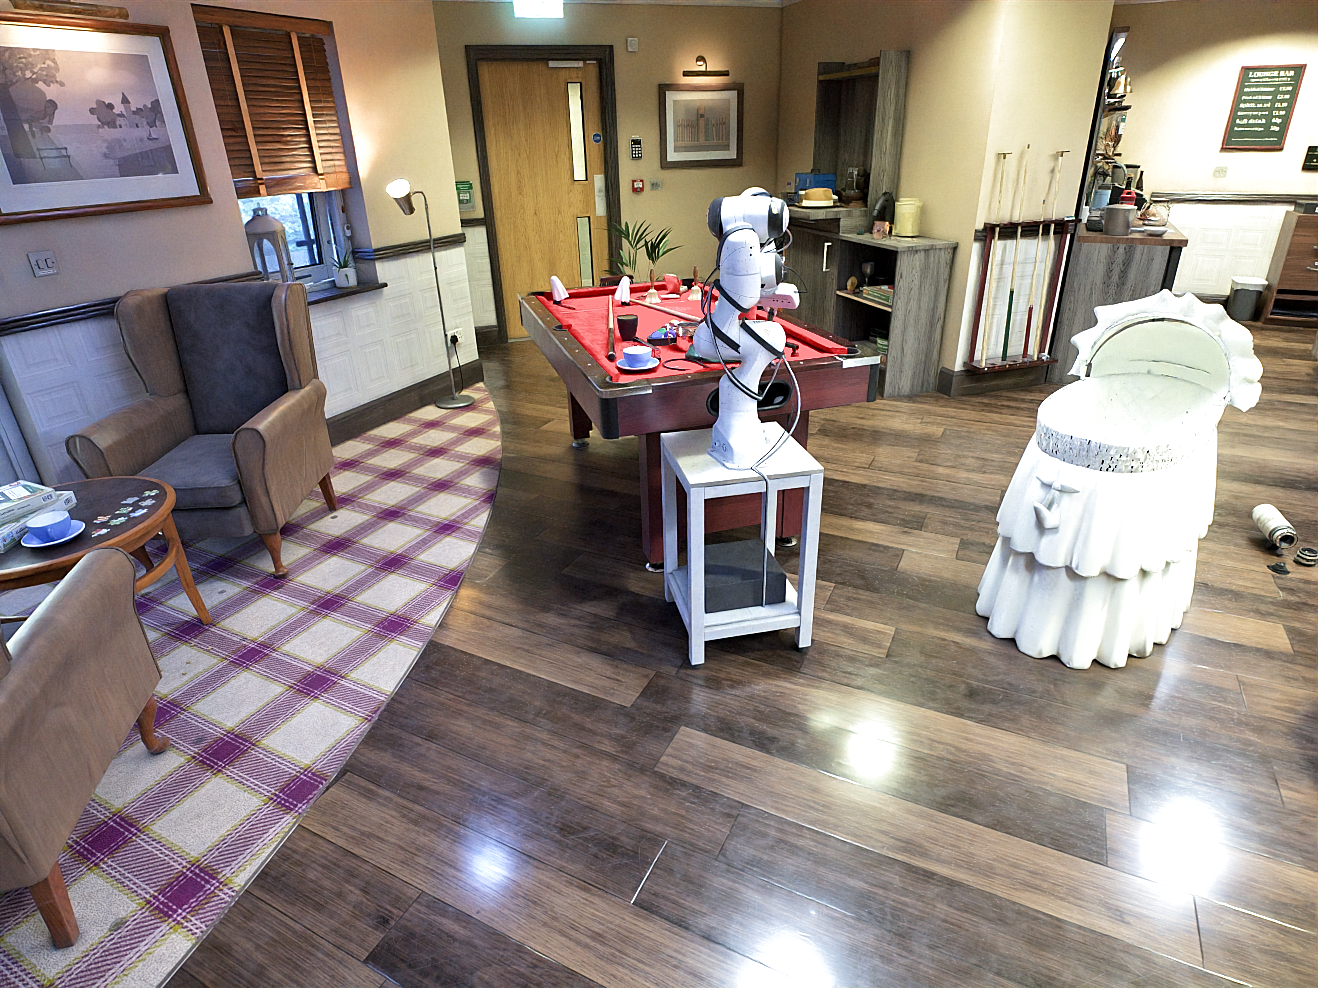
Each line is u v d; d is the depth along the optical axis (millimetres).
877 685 2199
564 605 2626
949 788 1845
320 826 1794
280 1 3381
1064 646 2244
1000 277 4316
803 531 2183
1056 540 2155
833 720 2074
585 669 2305
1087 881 1602
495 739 2044
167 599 2717
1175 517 2128
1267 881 1582
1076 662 2224
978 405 4387
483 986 1440
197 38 3088
